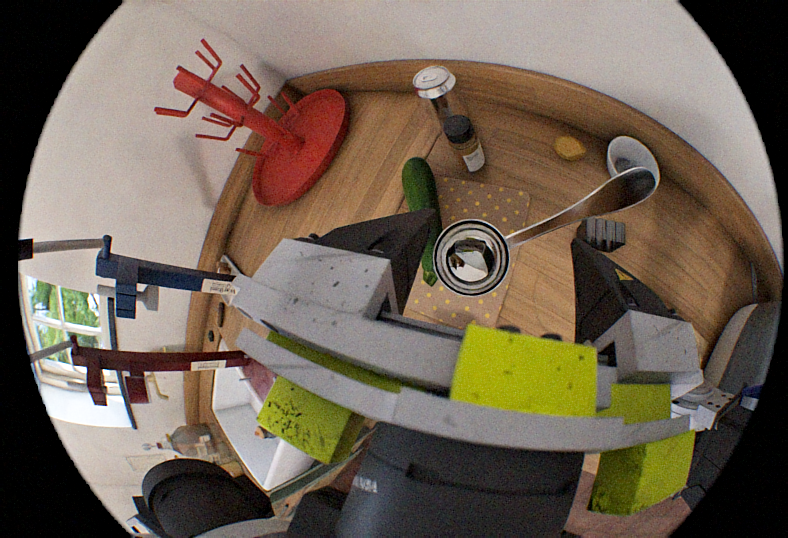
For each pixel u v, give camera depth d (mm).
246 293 64
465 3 174
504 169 335
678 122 113
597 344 63
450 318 338
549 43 175
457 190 362
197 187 549
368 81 458
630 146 214
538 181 309
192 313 671
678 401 73
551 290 283
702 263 153
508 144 336
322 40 353
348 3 226
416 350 50
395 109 454
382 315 76
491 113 356
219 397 711
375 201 433
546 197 301
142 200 397
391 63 366
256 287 65
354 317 57
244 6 216
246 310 60
